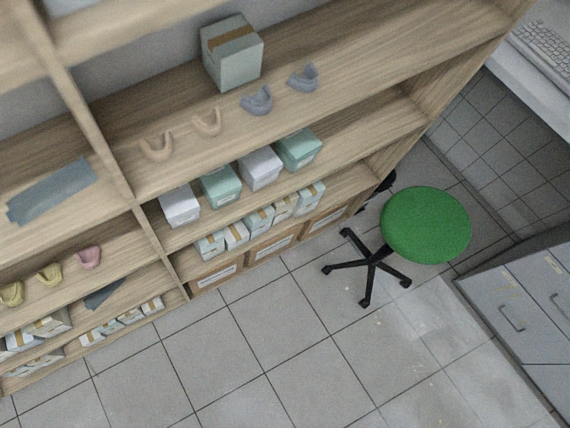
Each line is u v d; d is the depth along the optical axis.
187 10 0.343
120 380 1.554
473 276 1.430
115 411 1.512
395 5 0.736
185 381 1.544
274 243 1.426
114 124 0.658
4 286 0.860
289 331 1.601
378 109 1.017
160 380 1.548
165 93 0.678
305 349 1.572
